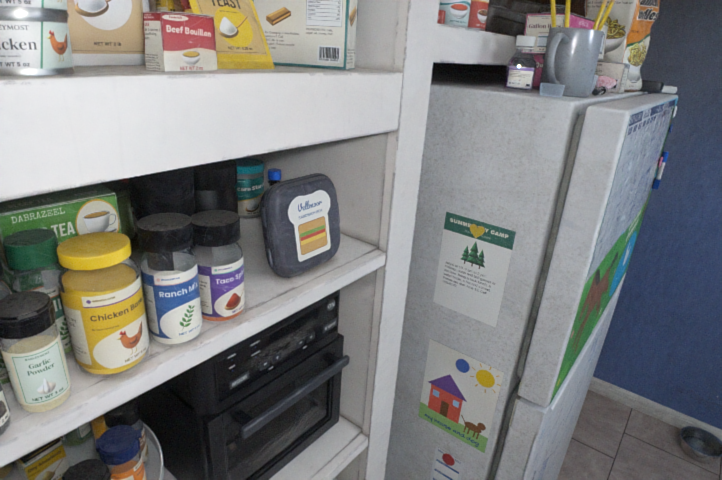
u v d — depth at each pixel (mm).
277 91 482
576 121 738
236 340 541
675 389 2429
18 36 318
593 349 1323
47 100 318
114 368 438
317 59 606
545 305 816
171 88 390
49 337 404
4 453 361
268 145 494
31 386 376
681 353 2366
